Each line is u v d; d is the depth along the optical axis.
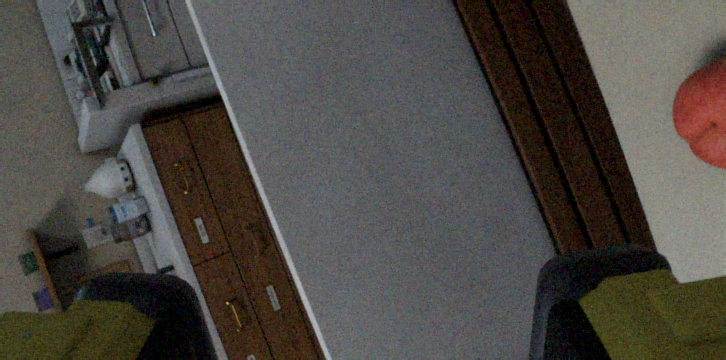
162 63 1.862
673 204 0.527
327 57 0.978
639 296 0.051
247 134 0.885
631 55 0.517
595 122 1.219
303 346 1.973
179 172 1.878
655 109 0.514
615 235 1.173
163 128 1.877
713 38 0.451
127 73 1.820
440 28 1.105
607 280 0.053
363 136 0.976
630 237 1.196
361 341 0.895
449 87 1.082
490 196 1.069
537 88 1.162
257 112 0.900
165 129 1.879
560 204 1.121
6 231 2.053
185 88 1.850
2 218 2.053
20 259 1.922
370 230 0.944
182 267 1.833
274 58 0.934
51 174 2.158
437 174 1.027
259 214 1.981
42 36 2.220
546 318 0.056
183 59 1.897
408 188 0.993
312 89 0.952
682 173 0.511
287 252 0.874
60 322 0.054
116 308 0.056
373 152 0.978
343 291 0.900
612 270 0.054
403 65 1.046
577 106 1.208
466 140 1.073
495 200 1.073
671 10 0.472
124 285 0.058
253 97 0.903
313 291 0.878
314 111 0.945
